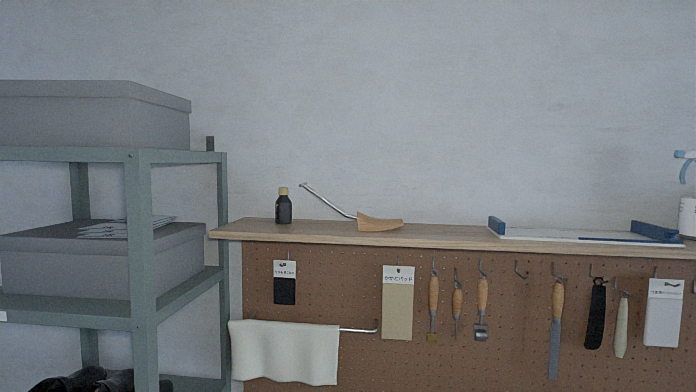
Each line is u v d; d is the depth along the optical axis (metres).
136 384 0.700
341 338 1.013
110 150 0.660
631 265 0.908
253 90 0.992
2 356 1.172
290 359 0.960
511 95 0.920
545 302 0.940
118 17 1.013
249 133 1.006
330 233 0.820
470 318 0.966
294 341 0.954
